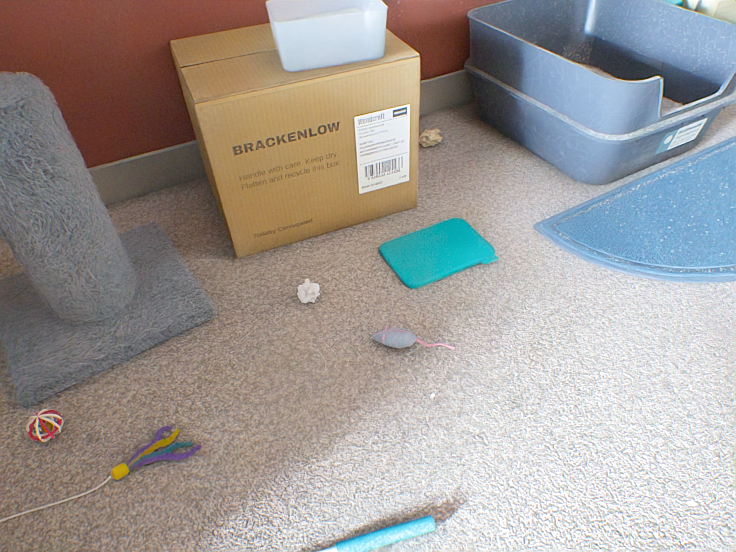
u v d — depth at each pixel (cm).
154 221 105.1
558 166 110.9
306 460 67.0
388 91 86.2
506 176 111.3
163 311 83.4
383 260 93.8
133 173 108.2
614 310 83.0
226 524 61.6
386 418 70.9
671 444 66.5
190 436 70.1
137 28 94.0
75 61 92.8
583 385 73.3
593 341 78.8
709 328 79.6
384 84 85.1
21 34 87.0
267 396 74.2
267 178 87.5
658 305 83.4
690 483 62.8
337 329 82.6
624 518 60.2
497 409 71.1
